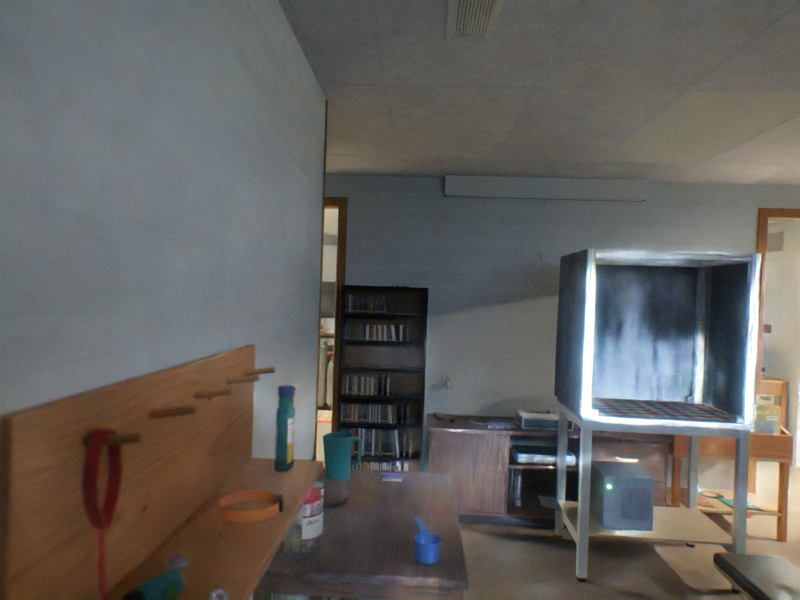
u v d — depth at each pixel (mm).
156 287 985
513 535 3577
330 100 2574
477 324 4150
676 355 3565
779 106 2479
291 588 1602
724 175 3807
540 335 4134
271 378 1775
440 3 1693
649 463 3653
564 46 1953
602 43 1922
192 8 1099
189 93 1096
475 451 3694
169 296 1037
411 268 4163
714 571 3210
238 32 1364
